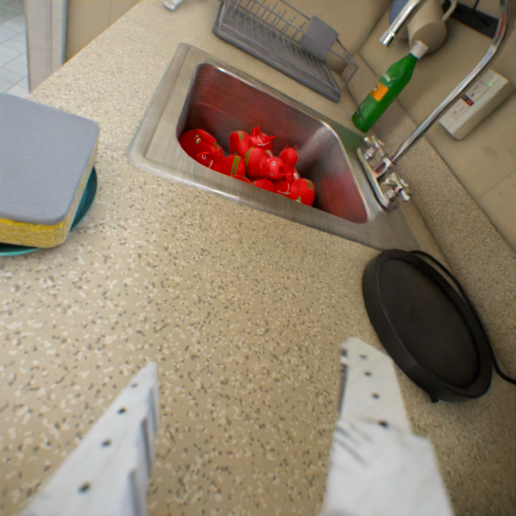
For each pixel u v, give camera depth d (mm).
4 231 156
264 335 228
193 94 519
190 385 179
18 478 121
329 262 327
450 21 653
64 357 156
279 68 684
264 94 561
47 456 130
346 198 511
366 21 933
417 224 526
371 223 432
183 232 251
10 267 169
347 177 528
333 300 292
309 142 640
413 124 650
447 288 392
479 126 521
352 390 77
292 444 187
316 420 205
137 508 57
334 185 555
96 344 167
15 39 1647
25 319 157
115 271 200
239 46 642
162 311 199
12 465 122
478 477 243
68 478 53
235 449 169
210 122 587
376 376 84
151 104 340
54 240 170
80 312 173
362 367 89
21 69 1522
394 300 316
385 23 895
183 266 230
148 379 84
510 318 385
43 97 266
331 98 748
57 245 175
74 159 188
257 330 227
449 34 645
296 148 651
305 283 287
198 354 193
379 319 288
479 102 502
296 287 277
